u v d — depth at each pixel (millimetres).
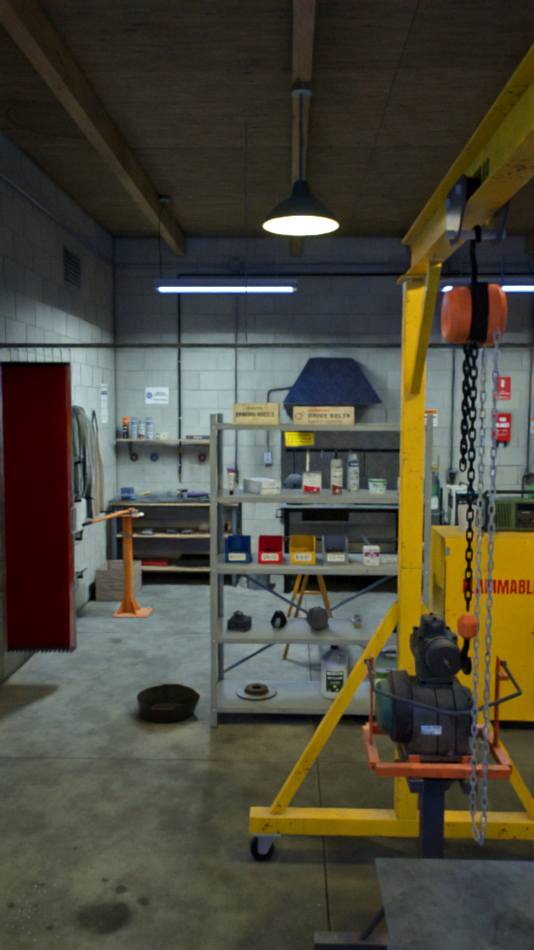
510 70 4109
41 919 2747
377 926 2712
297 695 4543
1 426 5020
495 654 4283
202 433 8262
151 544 8386
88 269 7148
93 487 6674
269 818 3047
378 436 8195
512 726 4378
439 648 2250
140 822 3380
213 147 5319
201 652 5711
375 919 2534
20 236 5362
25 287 5461
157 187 6285
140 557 8402
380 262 8050
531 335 8043
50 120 4837
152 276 8131
